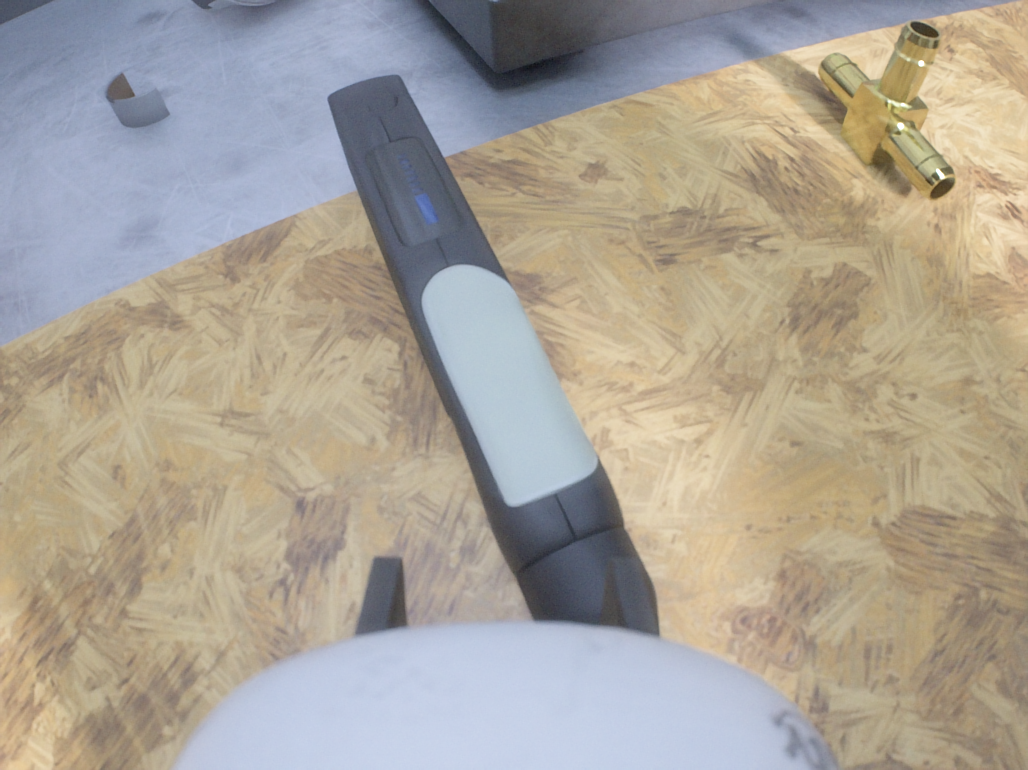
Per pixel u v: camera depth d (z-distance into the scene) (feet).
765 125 0.771
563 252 0.669
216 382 0.603
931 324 0.611
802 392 0.576
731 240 0.672
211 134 0.809
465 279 0.516
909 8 0.953
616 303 0.633
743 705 0.179
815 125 0.772
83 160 0.804
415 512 0.531
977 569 0.485
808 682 0.451
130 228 0.725
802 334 0.608
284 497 0.541
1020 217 0.689
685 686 0.178
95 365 0.619
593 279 0.649
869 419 0.560
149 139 0.815
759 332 0.611
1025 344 0.596
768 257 0.659
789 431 0.557
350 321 0.633
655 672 0.181
